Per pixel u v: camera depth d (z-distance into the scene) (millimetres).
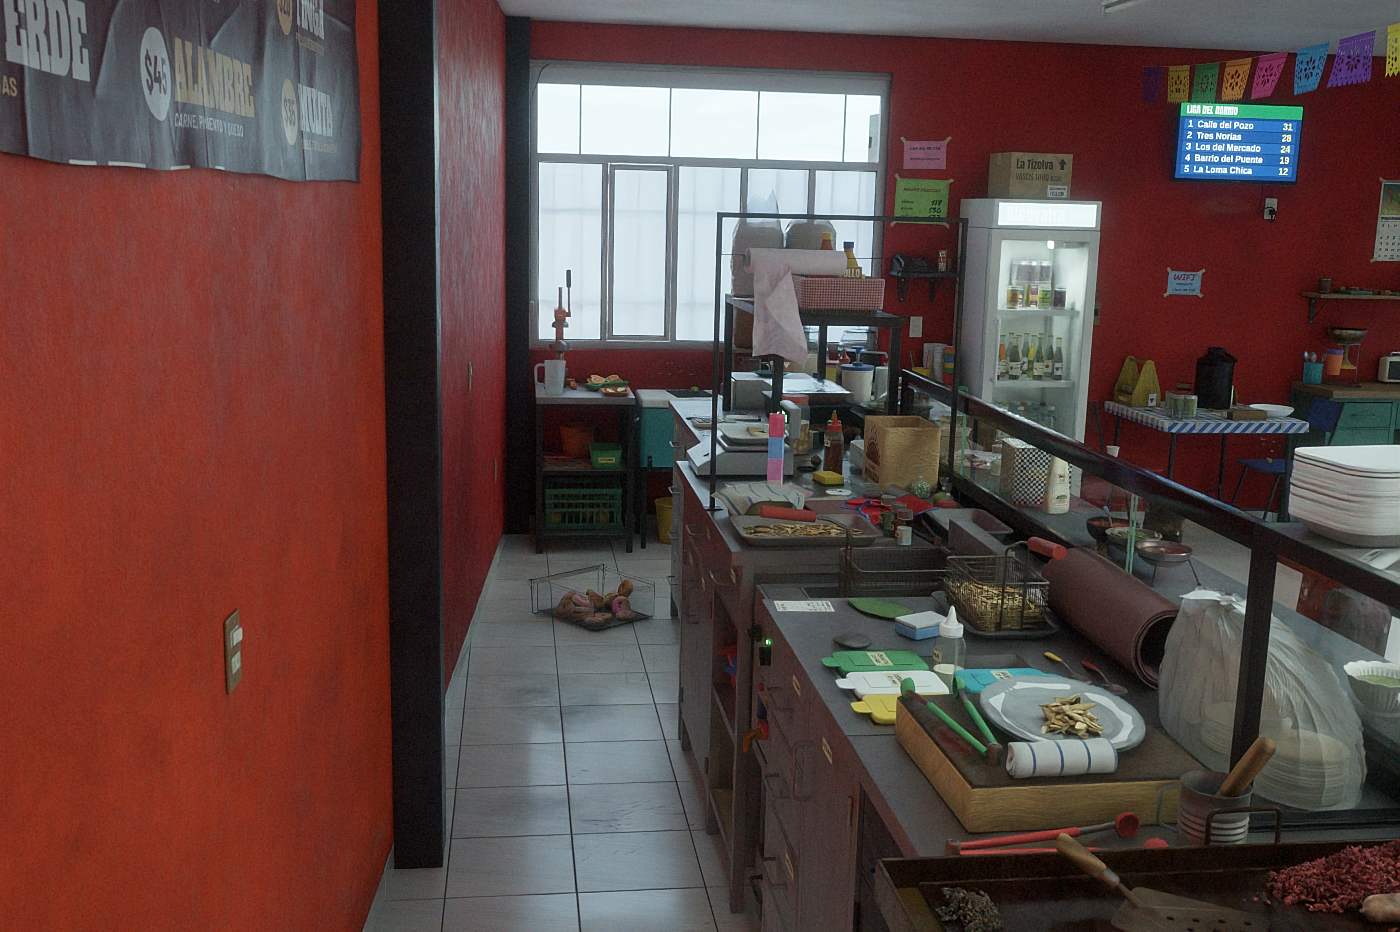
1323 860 1677
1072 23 6728
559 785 4282
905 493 3869
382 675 3485
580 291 7484
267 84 2236
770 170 7496
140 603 1692
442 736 3713
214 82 1945
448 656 4887
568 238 7422
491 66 6239
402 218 3399
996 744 1910
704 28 7233
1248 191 7796
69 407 1464
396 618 3586
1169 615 2420
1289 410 7349
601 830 3977
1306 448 1774
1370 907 1578
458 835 3924
